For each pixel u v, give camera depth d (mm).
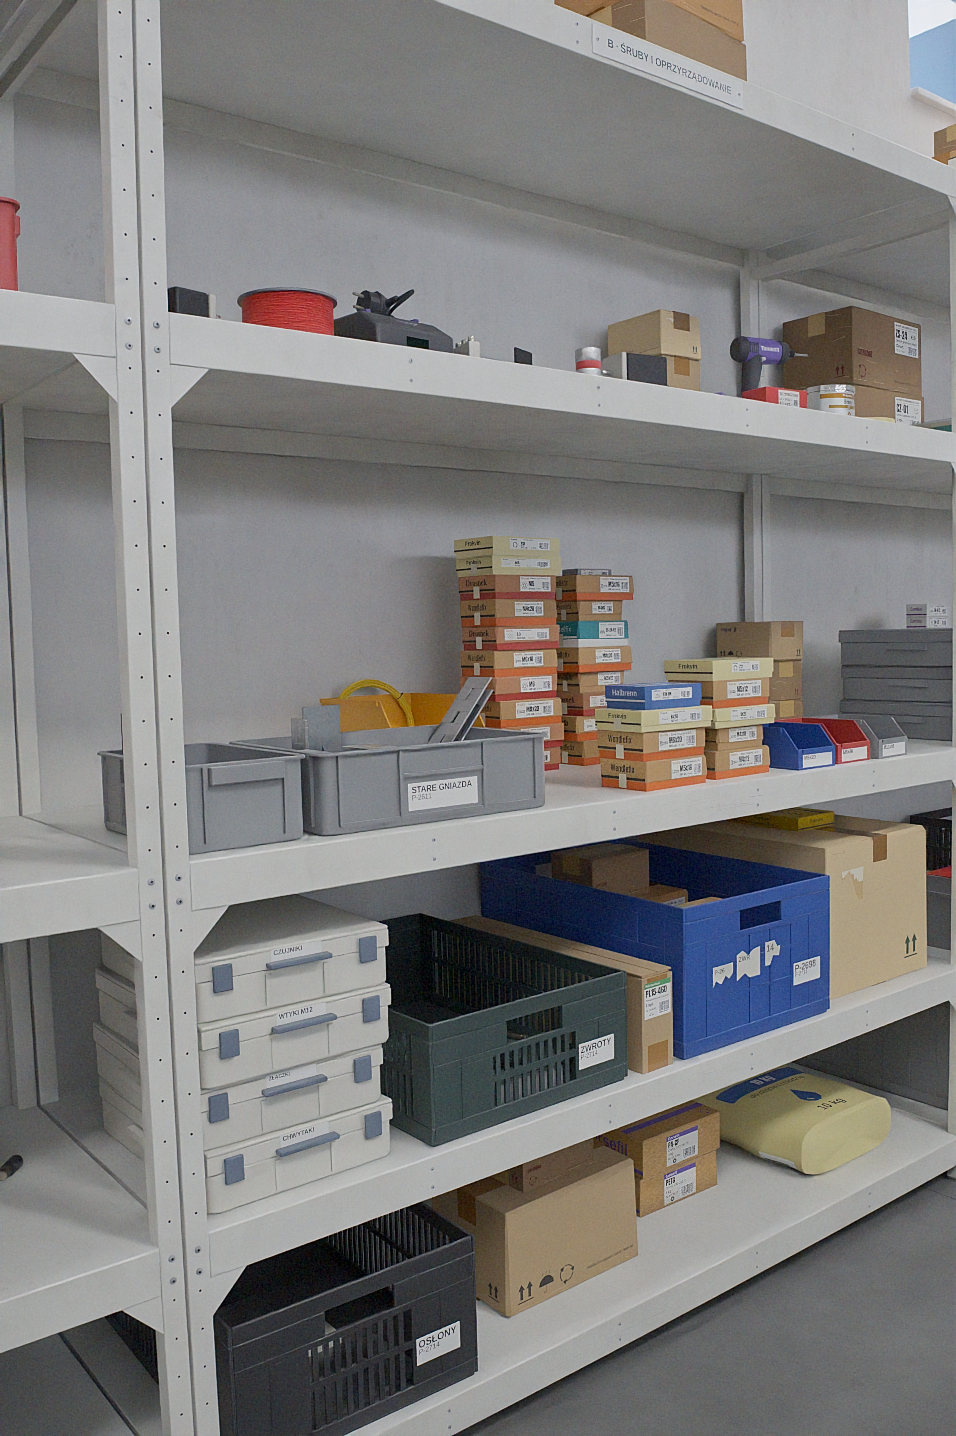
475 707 1941
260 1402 1528
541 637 2216
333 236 2179
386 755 1614
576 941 2198
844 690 2817
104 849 1512
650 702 1937
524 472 2435
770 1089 2536
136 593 1363
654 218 2590
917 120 3304
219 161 2036
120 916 1366
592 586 2311
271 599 2134
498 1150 1727
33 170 1845
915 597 3374
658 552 2730
